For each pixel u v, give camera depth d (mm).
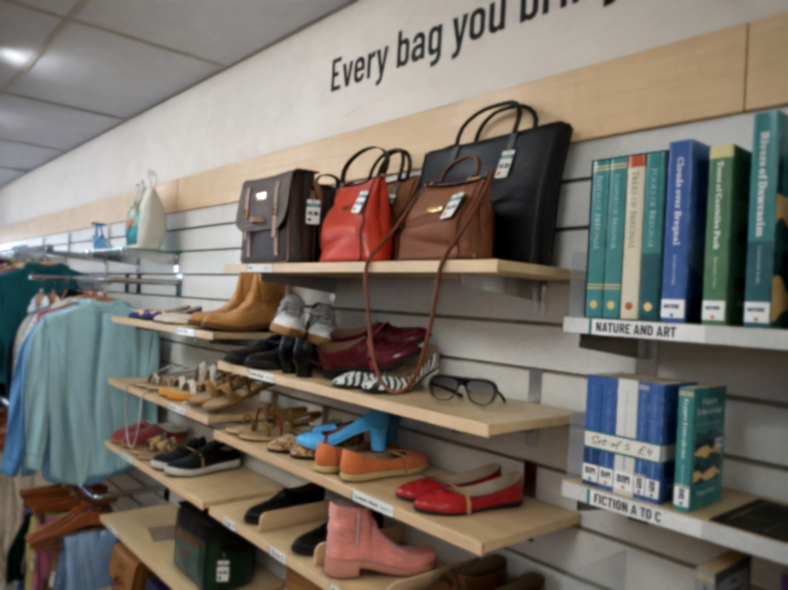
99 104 3264
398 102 1806
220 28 2238
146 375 2811
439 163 1525
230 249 2527
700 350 1125
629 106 1238
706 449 956
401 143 1742
